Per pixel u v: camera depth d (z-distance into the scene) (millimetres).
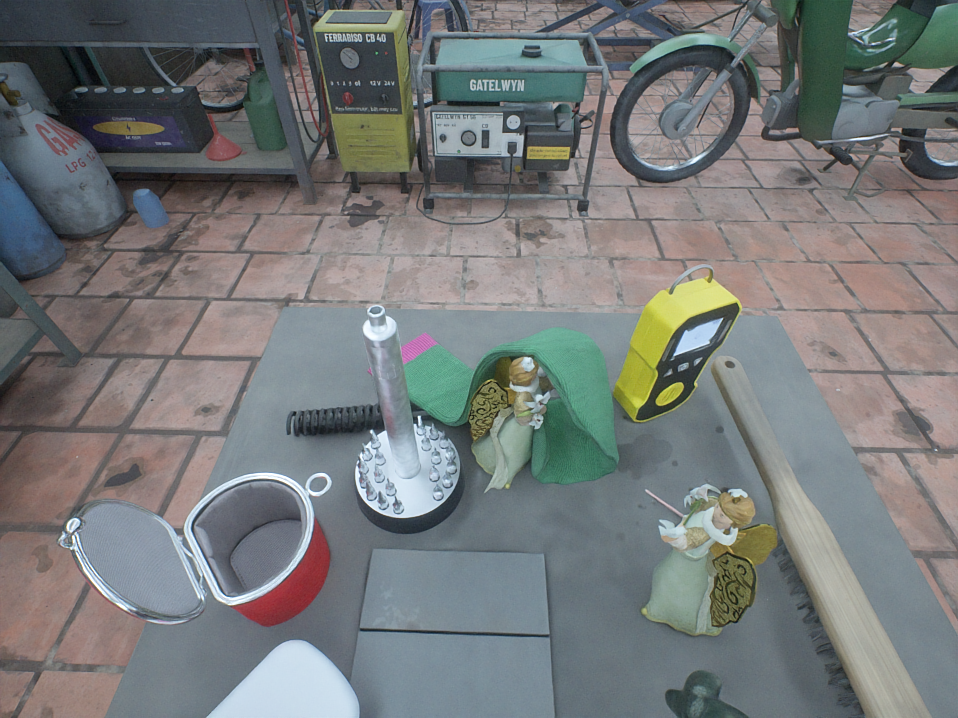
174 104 1956
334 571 335
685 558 273
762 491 374
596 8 3422
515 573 328
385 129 1966
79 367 1495
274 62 1717
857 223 2023
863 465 1263
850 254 1876
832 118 1845
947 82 1888
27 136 1707
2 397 1417
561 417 404
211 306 1682
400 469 350
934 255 1871
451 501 355
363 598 323
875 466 1261
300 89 3041
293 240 1945
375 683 287
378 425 416
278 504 338
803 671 295
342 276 1792
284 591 283
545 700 281
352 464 391
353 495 373
